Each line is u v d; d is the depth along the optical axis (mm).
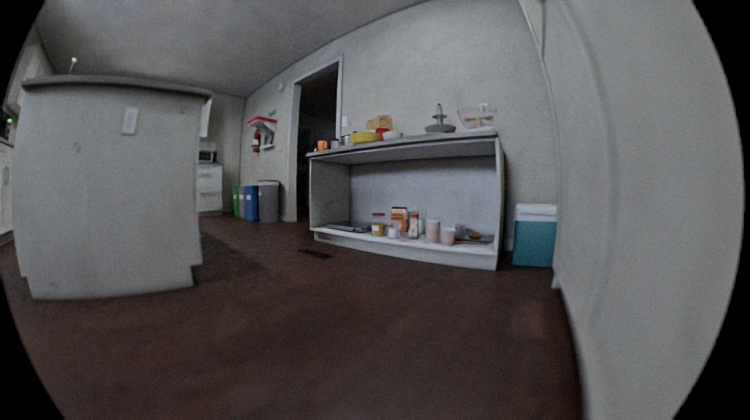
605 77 217
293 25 2172
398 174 2034
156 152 676
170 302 605
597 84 253
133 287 549
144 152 627
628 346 102
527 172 1400
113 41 1065
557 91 621
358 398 361
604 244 274
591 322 254
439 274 1143
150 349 322
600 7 131
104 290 416
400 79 2022
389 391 382
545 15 453
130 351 266
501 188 1170
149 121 630
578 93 394
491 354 462
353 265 1330
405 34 1961
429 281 1056
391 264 1348
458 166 1706
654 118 100
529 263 1099
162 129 689
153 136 656
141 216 623
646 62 82
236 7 1623
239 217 3416
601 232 296
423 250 1387
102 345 203
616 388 79
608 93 223
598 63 227
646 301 100
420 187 1908
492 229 1546
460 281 1022
